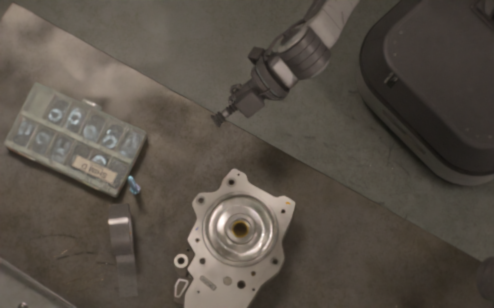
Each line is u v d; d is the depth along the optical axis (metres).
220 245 1.966
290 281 2.030
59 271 2.032
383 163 2.913
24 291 2.024
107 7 2.994
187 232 2.047
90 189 2.062
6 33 2.120
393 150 2.920
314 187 2.064
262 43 2.976
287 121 2.934
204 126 2.086
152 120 2.088
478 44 2.703
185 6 2.996
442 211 2.889
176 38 2.978
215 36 2.979
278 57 1.900
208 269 1.962
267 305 2.022
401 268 2.036
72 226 2.049
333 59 2.968
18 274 2.030
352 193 2.062
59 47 2.115
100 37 2.978
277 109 2.941
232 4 2.997
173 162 2.073
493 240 2.875
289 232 2.048
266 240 1.967
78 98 2.096
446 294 2.027
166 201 2.058
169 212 2.054
